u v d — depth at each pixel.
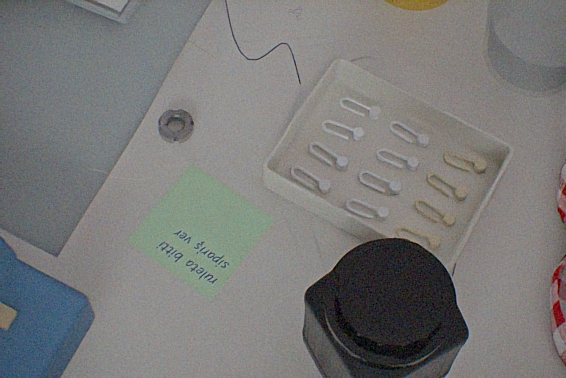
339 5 0.826
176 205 0.750
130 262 0.731
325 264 0.733
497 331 0.714
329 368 0.641
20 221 0.743
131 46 0.807
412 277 0.572
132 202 0.751
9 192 0.752
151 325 0.712
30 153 0.766
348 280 0.572
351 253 0.598
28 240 0.737
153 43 0.808
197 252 0.735
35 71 0.796
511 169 0.767
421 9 0.824
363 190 0.754
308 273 0.730
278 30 0.815
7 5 0.822
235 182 0.759
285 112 0.784
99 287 0.723
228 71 0.798
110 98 0.787
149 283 0.725
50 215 0.745
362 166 0.762
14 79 0.793
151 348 0.705
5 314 0.655
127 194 0.753
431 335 0.571
